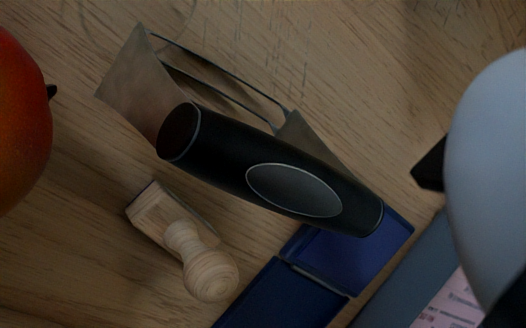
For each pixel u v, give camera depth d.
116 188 0.373
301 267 0.480
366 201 0.305
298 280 0.500
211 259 0.347
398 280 0.553
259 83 0.388
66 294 0.393
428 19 0.434
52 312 0.394
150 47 0.280
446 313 0.626
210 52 0.360
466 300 0.635
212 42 0.358
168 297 0.440
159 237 0.382
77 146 0.347
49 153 0.269
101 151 0.356
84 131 0.344
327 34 0.396
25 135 0.245
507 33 0.486
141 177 0.379
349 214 0.298
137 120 0.266
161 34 0.339
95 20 0.316
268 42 0.377
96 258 0.391
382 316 0.549
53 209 0.358
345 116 0.439
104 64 0.331
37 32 0.304
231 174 0.250
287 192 0.269
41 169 0.263
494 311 0.071
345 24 0.399
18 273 0.367
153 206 0.369
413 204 0.531
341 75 0.419
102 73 0.333
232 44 0.365
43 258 0.371
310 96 0.414
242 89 0.384
